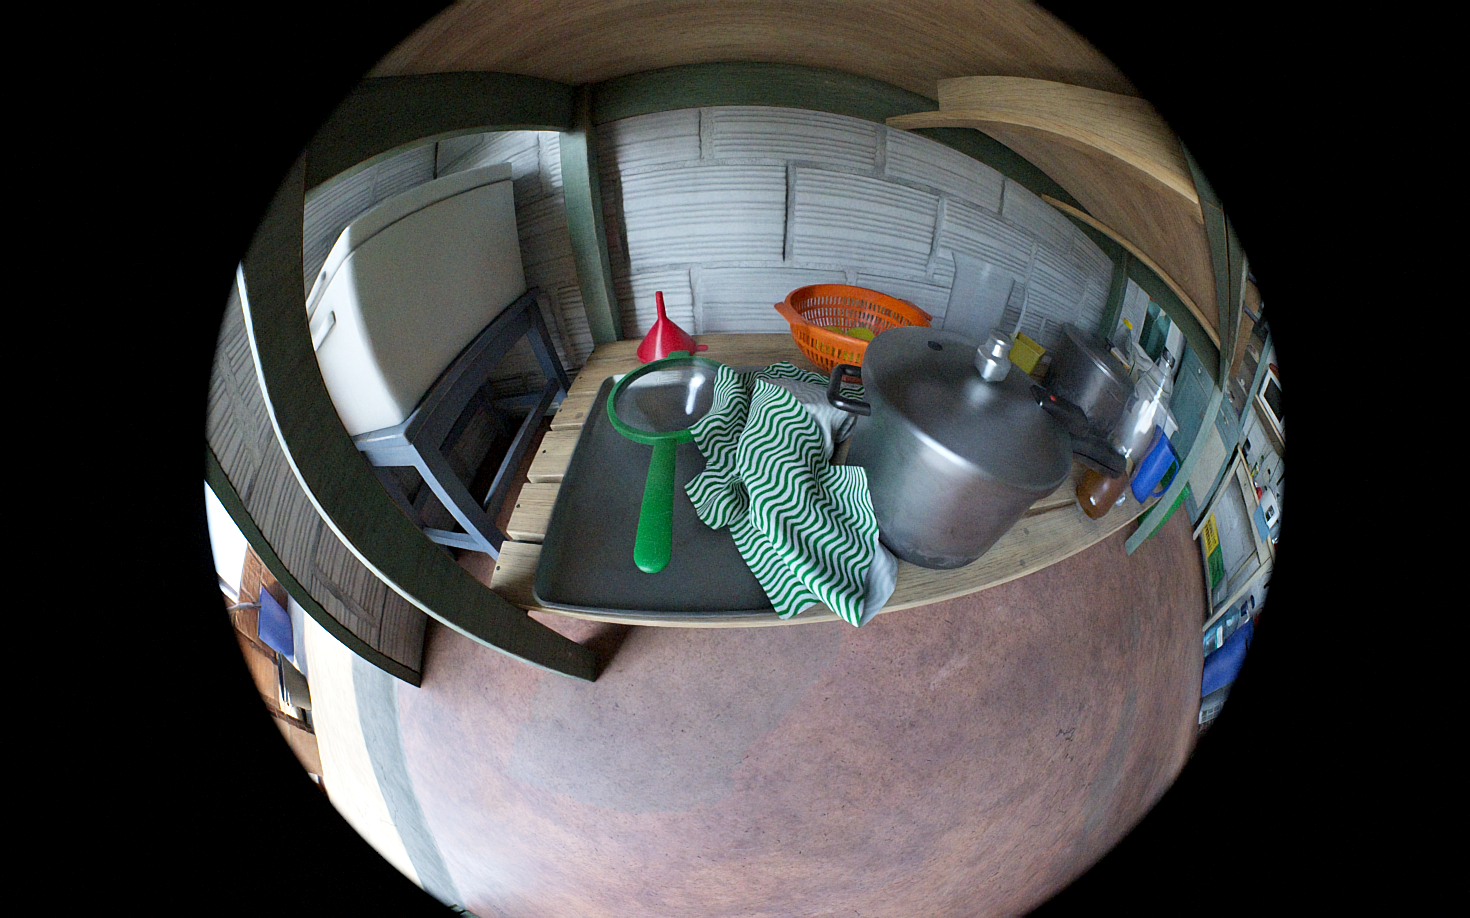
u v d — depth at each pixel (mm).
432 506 519
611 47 109
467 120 76
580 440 405
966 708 356
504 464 494
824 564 277
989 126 133
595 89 241
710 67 243
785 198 497
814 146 410
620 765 321
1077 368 397
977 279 585
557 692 395
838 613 253
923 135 322
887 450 262
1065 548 294
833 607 255
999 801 161
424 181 232
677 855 192
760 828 249
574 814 223
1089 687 257
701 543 330
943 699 380
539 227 480
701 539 333
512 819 149
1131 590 370
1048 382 507
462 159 268
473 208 272
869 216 513
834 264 602
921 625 482
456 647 401
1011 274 554
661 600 288
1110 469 212
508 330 480
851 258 587
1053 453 191
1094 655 312
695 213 513
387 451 278
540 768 279
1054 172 155
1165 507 285
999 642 429
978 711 345
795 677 440
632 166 425
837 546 292
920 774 286
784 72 254
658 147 402
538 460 409
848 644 473
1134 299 415
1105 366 327
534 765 280
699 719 392
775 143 410
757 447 337
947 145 327
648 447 382
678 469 396
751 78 268
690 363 449
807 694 419
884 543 312
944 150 361
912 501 256
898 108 284
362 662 219
